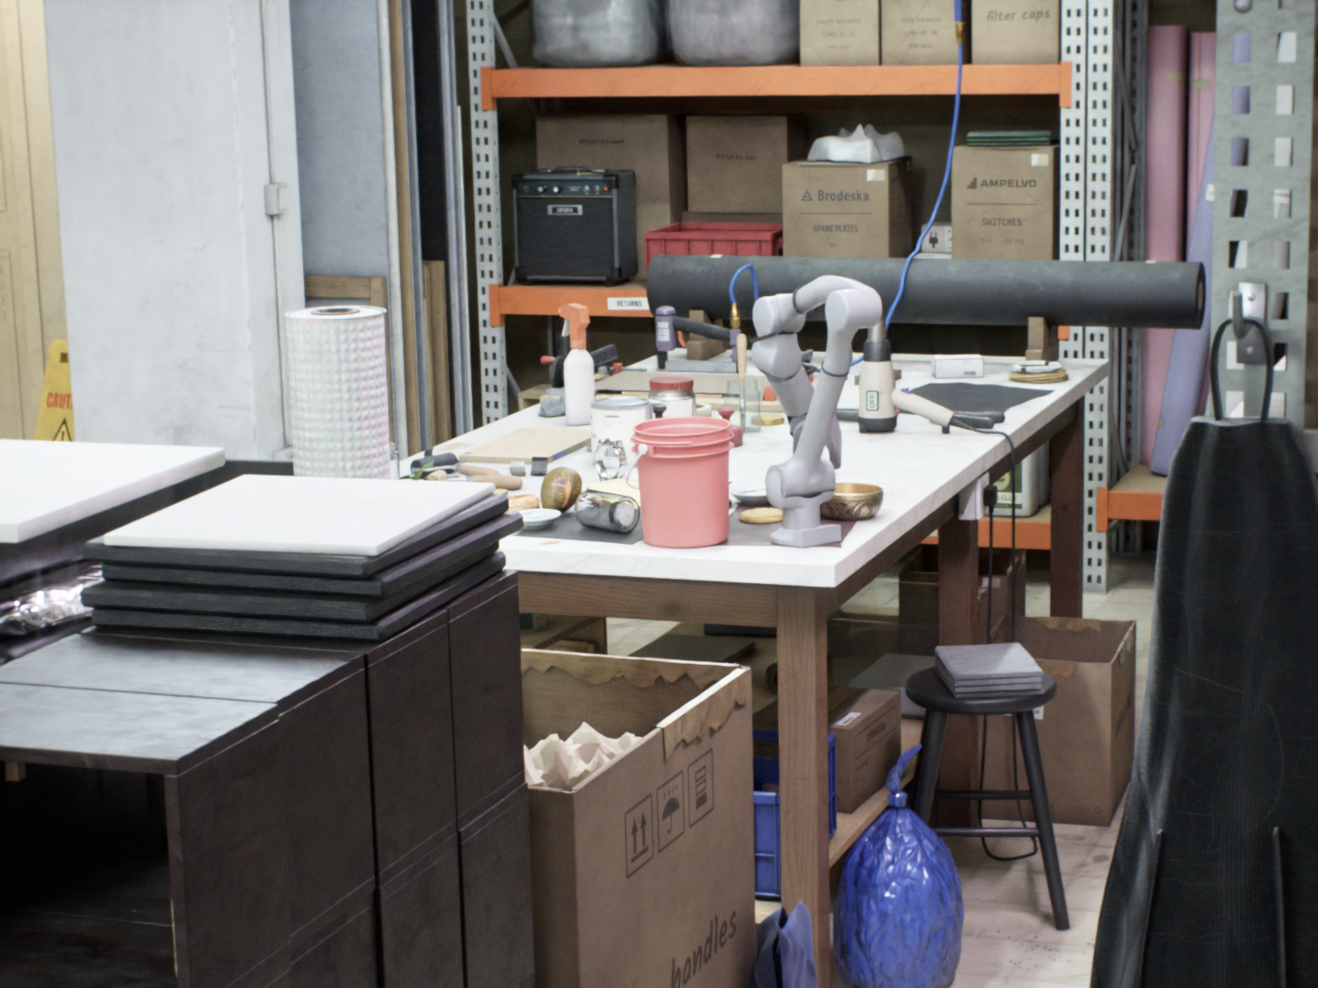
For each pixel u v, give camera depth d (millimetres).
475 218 8494
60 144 7806
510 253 9151
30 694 2156
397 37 7900
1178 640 2240
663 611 4830
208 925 2026
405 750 2340
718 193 8618
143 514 2935
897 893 4932
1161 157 8187
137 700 2130
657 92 8211
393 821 2325
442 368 8355
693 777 2959
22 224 9733
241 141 7633
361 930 2286
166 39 7623
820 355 7024
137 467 2906
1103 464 8005
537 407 6324
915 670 6237
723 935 3079
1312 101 2166
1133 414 8550
